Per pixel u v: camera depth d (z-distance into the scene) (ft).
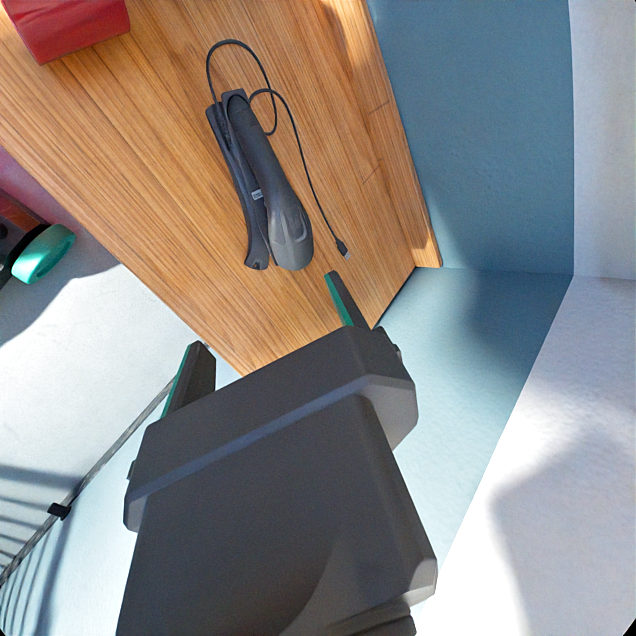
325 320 1.707
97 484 3.141
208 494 0.242
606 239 1.194
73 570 2.316
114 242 1.023
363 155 1.663
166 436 0.297
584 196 1.151
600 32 0.824
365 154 1.671
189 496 0.247
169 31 1.013
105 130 0.956
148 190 1.057
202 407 0.306
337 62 1.450
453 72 1.192
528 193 1.299
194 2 1.042
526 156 1.206
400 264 2.057
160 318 3.693
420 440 1.315
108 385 3.475
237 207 1.267
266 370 0.307
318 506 0.202
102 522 2.543
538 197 1.280
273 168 0.996
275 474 0.230
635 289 1.187
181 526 0.231
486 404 1.247
